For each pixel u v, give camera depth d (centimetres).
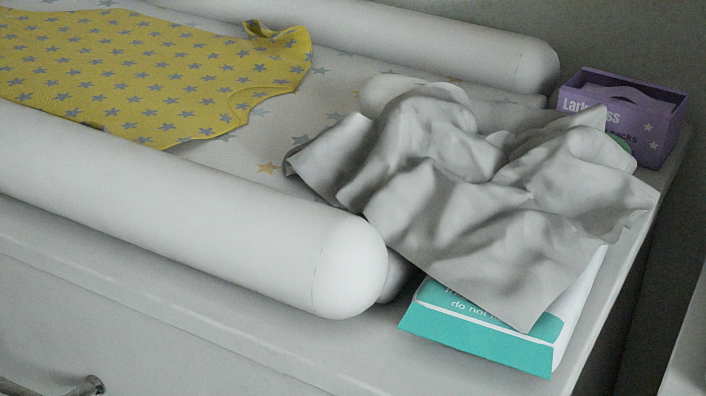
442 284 58.4
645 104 80.4
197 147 75.1
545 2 92.2
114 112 79.3
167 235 61.8
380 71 89.7
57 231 69.0
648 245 93.6
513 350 54.8
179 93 83.0
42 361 77.1
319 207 59.5
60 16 98.9
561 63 94.5
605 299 63.6
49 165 66.1
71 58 89.2
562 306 56.9
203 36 95.4
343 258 56.4
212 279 64.3
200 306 61.7
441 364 57.3
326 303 57.2
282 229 58.1
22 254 68.3
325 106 82.5
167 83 84.8
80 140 66.5
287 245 57.6
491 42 86.9
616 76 84.0
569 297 57.9
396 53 90.8
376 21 91.7
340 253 56.4
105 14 100.0
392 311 61.8
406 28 90.3
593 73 85.7
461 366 57.2
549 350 54.3
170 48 92.2
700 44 86.4
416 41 89.6
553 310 56.4
